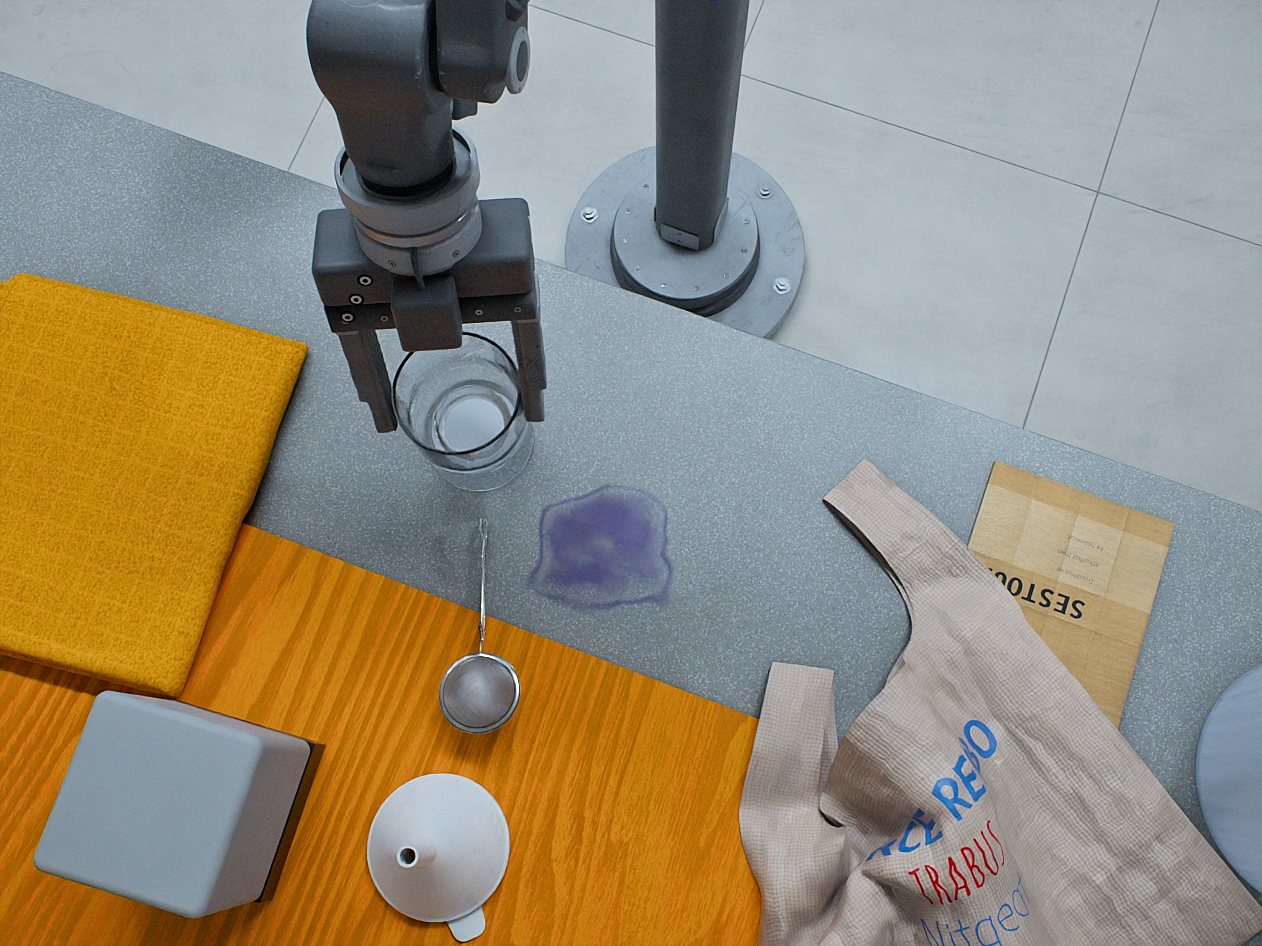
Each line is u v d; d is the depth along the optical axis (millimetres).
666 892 749
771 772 755
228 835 640
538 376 698
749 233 1713
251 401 813
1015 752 761
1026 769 761
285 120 1886
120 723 652
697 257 1705
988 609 780
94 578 781
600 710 775
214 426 810
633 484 814
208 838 638
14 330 827
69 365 818
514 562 802
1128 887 740
